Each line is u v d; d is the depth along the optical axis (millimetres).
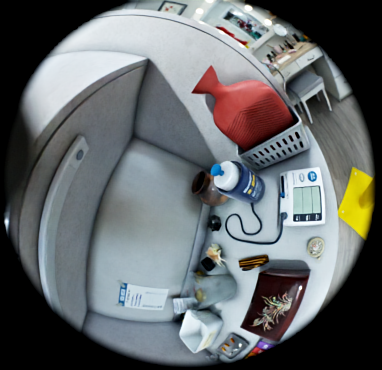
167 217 457
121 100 197
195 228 500
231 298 213
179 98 283
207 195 416
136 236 376
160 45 130
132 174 439
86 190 210
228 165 296
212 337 103
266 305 90
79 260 178
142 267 341
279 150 250
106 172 325
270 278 131
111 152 305
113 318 151
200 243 476
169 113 342
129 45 117
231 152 454
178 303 276
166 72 206
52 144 66
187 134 421
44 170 62
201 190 406
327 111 398
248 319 89
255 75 161
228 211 438
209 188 411
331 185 115
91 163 200
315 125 597
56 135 68
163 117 362
